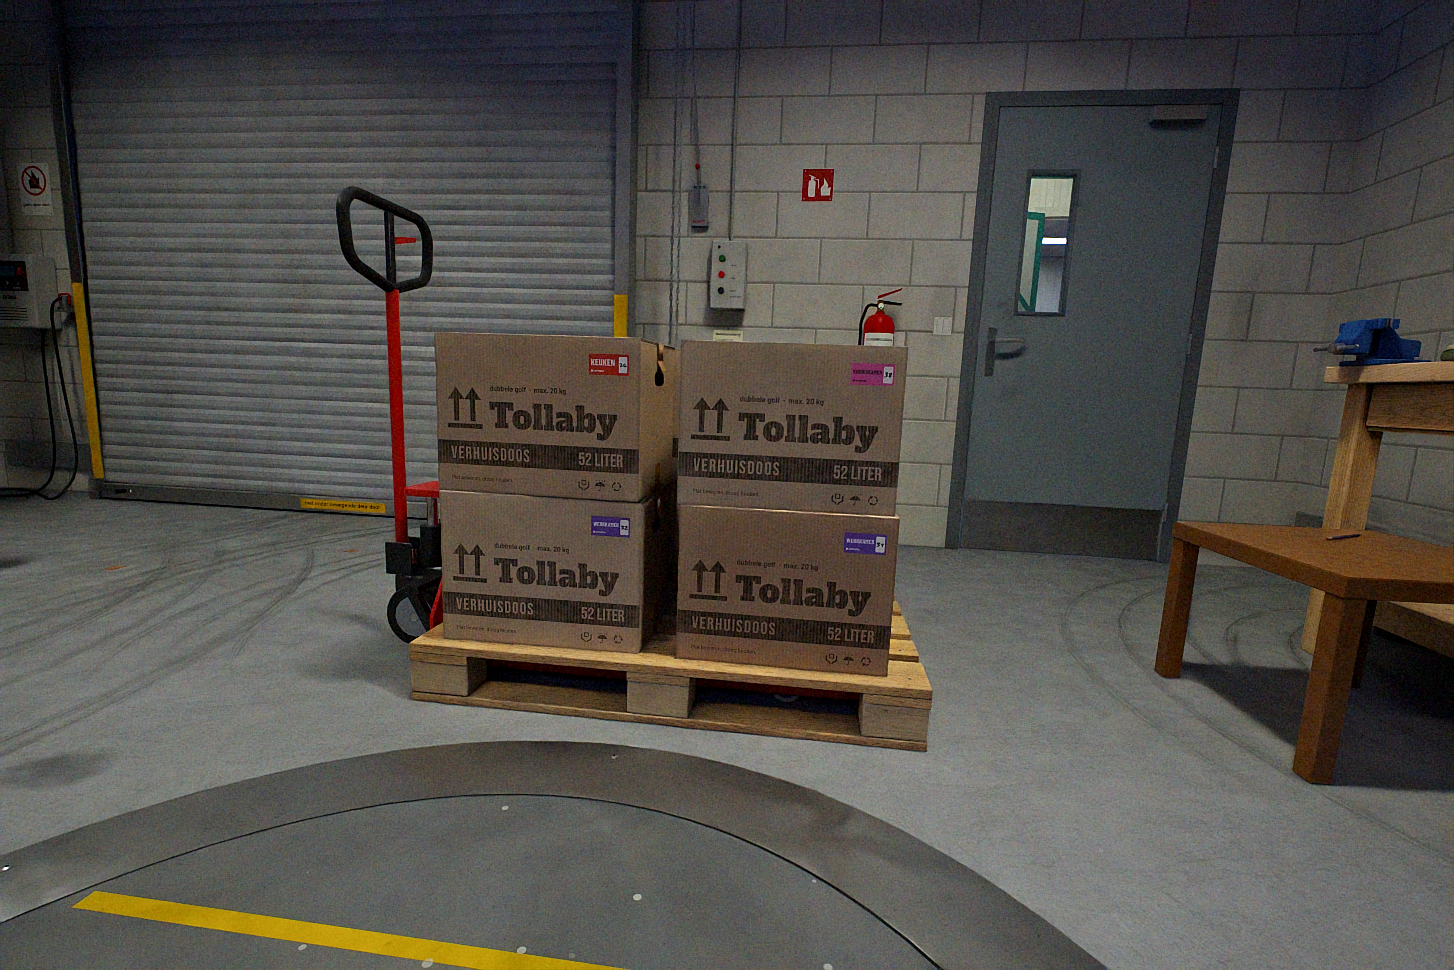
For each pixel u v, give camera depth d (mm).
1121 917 987
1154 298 3053
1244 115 2906
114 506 3583
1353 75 2833
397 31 3281
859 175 3142
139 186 3541
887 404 1378
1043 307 9031
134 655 1749
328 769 1266
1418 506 2481
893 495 1406
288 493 3648
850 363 1375
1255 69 2875
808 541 1432
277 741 1369
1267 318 3014
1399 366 1776
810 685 1434
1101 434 3171
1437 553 1538
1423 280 2514
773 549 1445
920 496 3331
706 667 1471
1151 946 936
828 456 1409
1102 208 3025
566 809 1140
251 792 1184
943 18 2998
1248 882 1070
